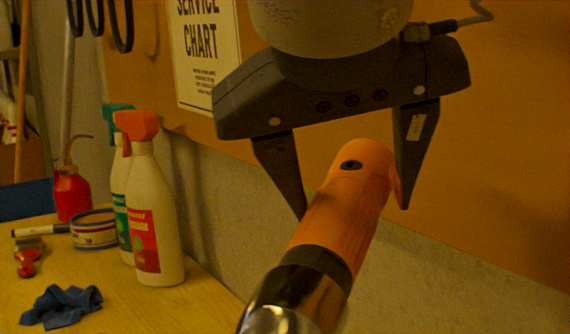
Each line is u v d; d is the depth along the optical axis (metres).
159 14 1.244
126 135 1.239
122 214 1.332
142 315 1.128
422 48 0.390
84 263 1.389
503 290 0.585
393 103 0.406
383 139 0.674
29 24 2.978
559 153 0.479
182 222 1.404
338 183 0.462
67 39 1.859
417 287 0.700
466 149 0.568
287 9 0.333
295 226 0.933
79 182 1.673
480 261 0.606
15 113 3.222
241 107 0.391
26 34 2.860
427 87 0.402
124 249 1.352
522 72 0.498
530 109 0.497
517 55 0.499
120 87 1.602
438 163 0.604
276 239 0.996
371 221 0.451
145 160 1.210
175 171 1.387
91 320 1.125
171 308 1.146
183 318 1.105
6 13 3.241
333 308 0.380
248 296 1.138
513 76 0.506
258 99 0.388
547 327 0.544
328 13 0.329
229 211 1.149
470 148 0.563
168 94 1.273
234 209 1.126
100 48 1.824
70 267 1.373
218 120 0.396
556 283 0.501
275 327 0.362
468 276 0.625
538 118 0.491
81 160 2.387
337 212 0.437
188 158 1.297
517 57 0.499
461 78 0.403
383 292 0.761
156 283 1.230
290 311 0.365
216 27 1.008
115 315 1.137
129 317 1.125
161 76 1.294
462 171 0.577
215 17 1.005
